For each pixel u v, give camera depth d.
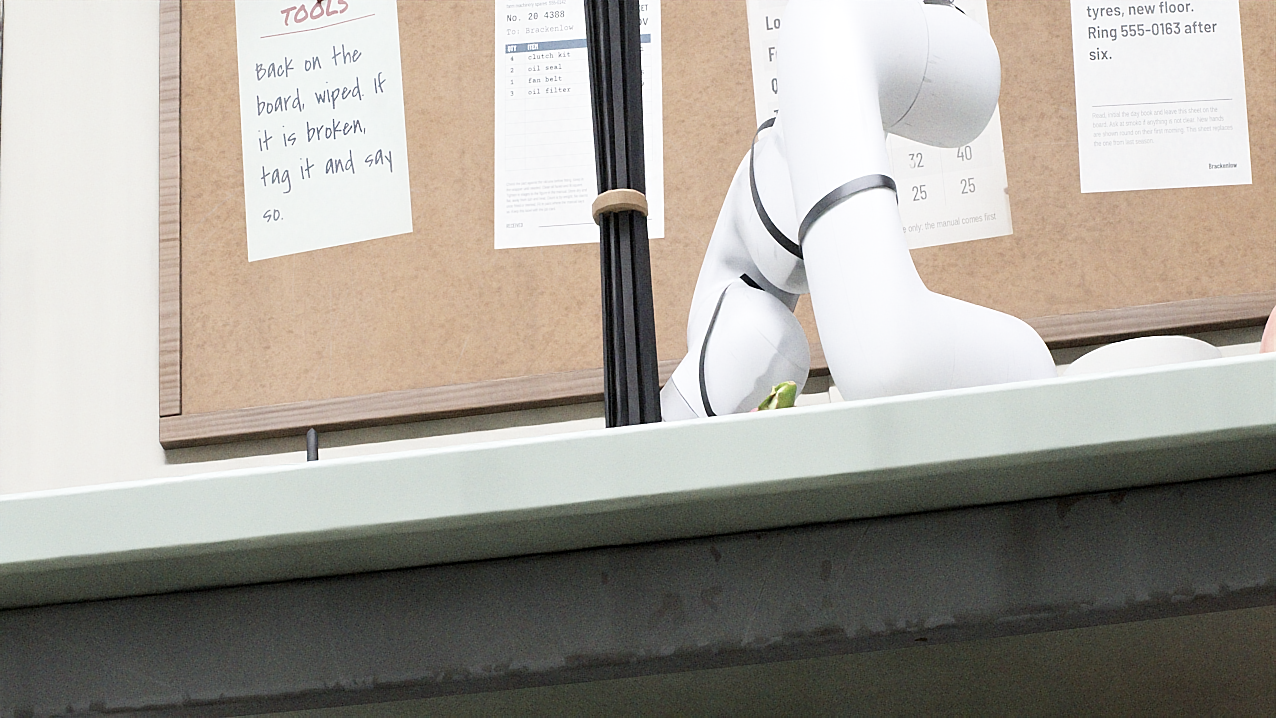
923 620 1.144
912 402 1.128
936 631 1.147
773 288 2.189
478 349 2.500
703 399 2.115
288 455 2.507
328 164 2.563
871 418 1.128
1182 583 1.135
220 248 2.555
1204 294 2.436
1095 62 2.504
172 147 2.581
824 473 1.125
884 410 1.129
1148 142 2.478
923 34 1.967
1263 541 1.136
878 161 1.883
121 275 2.572
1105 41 2.508
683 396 2.130
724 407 2.118
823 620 1.149
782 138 2.092
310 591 1.177
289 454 2.507
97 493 1.158
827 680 1.361
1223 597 1.136
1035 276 2.458
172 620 1.181
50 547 1.154
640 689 1.354
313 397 2.506
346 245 2.541
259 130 2.580
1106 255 2.456
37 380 2.554
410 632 1.168
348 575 1.179
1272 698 1.451
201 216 2.565
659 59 2.552
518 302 2.507
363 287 2.528
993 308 2.455
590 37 1.258
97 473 2.524
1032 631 1.157
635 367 1.215
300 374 2.513
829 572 1.154
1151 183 2.467
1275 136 2.467
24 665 1.183
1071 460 1.118
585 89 2.553
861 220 1.868
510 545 1.162
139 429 2.530
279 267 2.543
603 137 1.249
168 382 2.519
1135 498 1.147
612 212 1.234
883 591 1.149
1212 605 1.144
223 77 2.600
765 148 2.114
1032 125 2.496
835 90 1.906
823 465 1.125
